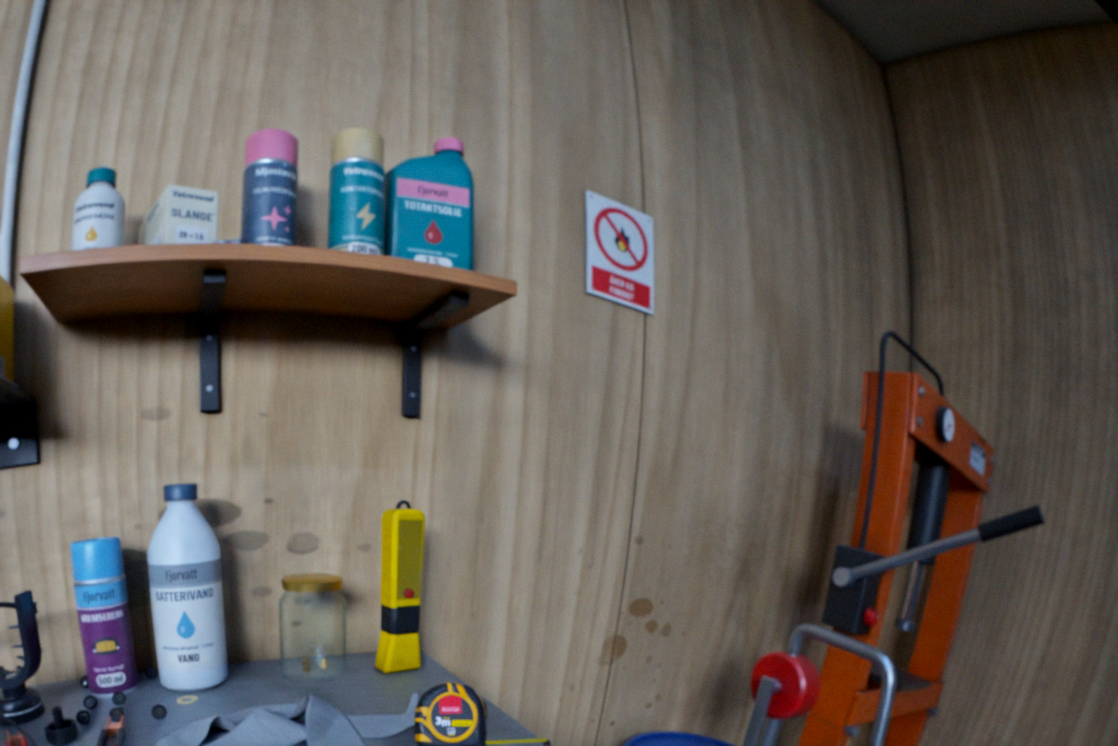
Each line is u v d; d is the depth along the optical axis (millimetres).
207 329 578
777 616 1105
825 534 1048
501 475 790
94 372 572
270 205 442
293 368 643
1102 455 473
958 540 531
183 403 626
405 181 463
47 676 728
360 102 464
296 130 472
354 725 592
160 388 608
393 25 394
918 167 547
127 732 575
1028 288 471
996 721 910
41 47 300
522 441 773
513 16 399
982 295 601
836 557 780
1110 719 588
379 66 434
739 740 1246
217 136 453
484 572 855
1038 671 775
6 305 451
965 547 837
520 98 491
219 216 515
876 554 715
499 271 638
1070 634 673
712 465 880
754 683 775
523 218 601
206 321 573
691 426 832
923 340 828
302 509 735
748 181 607
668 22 403
